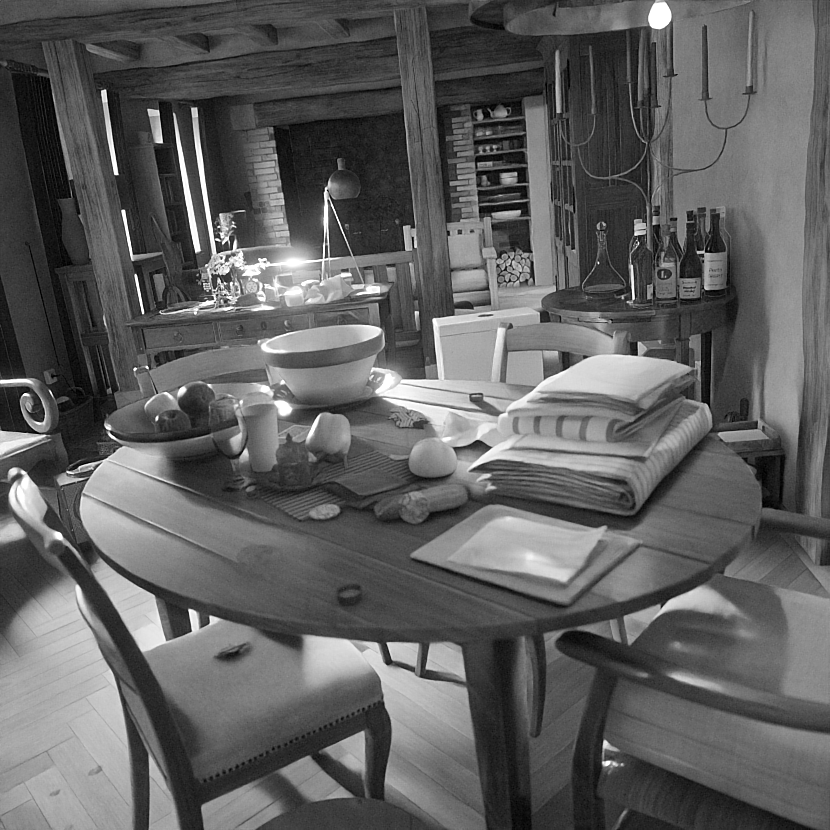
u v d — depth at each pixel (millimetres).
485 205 8365
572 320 3212
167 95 6123
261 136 8266
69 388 5042
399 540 1340
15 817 1865
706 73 2902
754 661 1234
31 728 2179
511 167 8227
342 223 9271
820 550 2536
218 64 6023
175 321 3953
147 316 4101
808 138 2510
